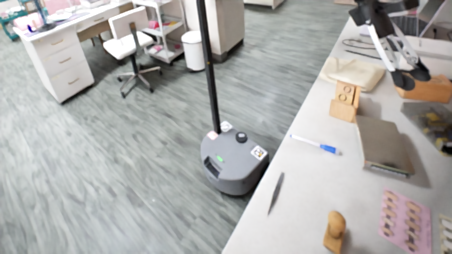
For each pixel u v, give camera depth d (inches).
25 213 53.36
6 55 141.84
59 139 72.41
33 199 56.09
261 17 132.63
